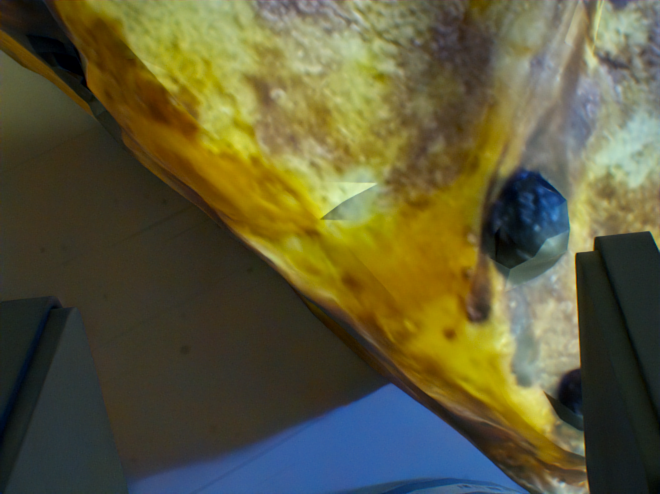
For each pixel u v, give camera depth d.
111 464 0.136
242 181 0.190
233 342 0.318
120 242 0.312
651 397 0.101
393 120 0.187
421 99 0.186
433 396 0.213
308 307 0.314
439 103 0.186
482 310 0.194
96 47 0.184
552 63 0.185
